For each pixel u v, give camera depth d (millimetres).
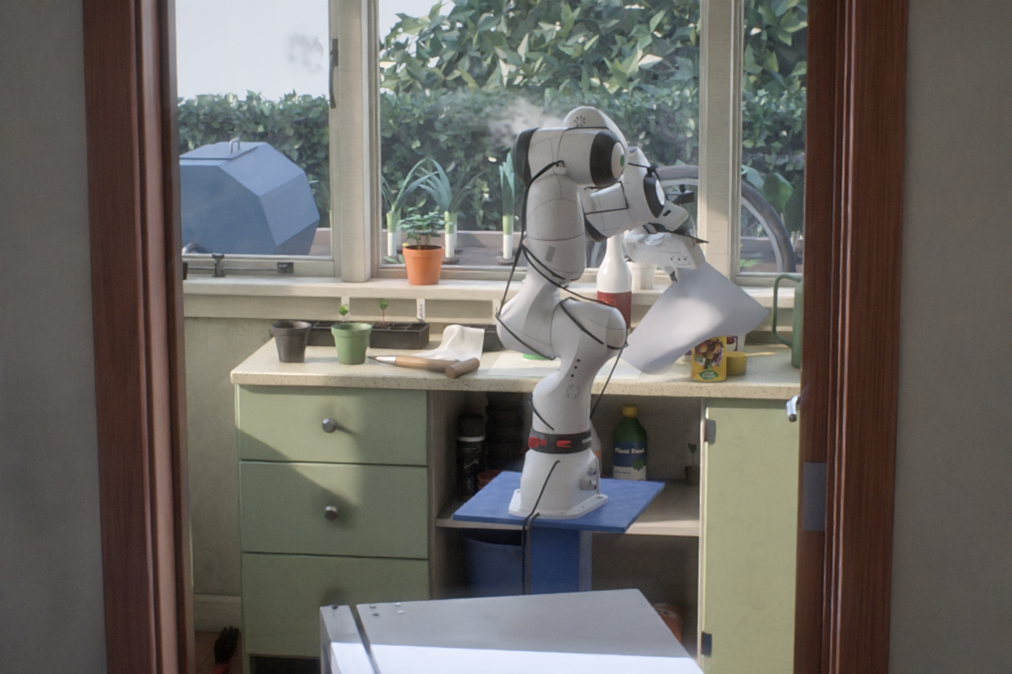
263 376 5219
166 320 3024
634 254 5060
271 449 5266
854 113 2766
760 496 5128
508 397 5435
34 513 3030
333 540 5288
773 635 5186
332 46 5609
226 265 5757
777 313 5494
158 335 2991
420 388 5175
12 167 2943
